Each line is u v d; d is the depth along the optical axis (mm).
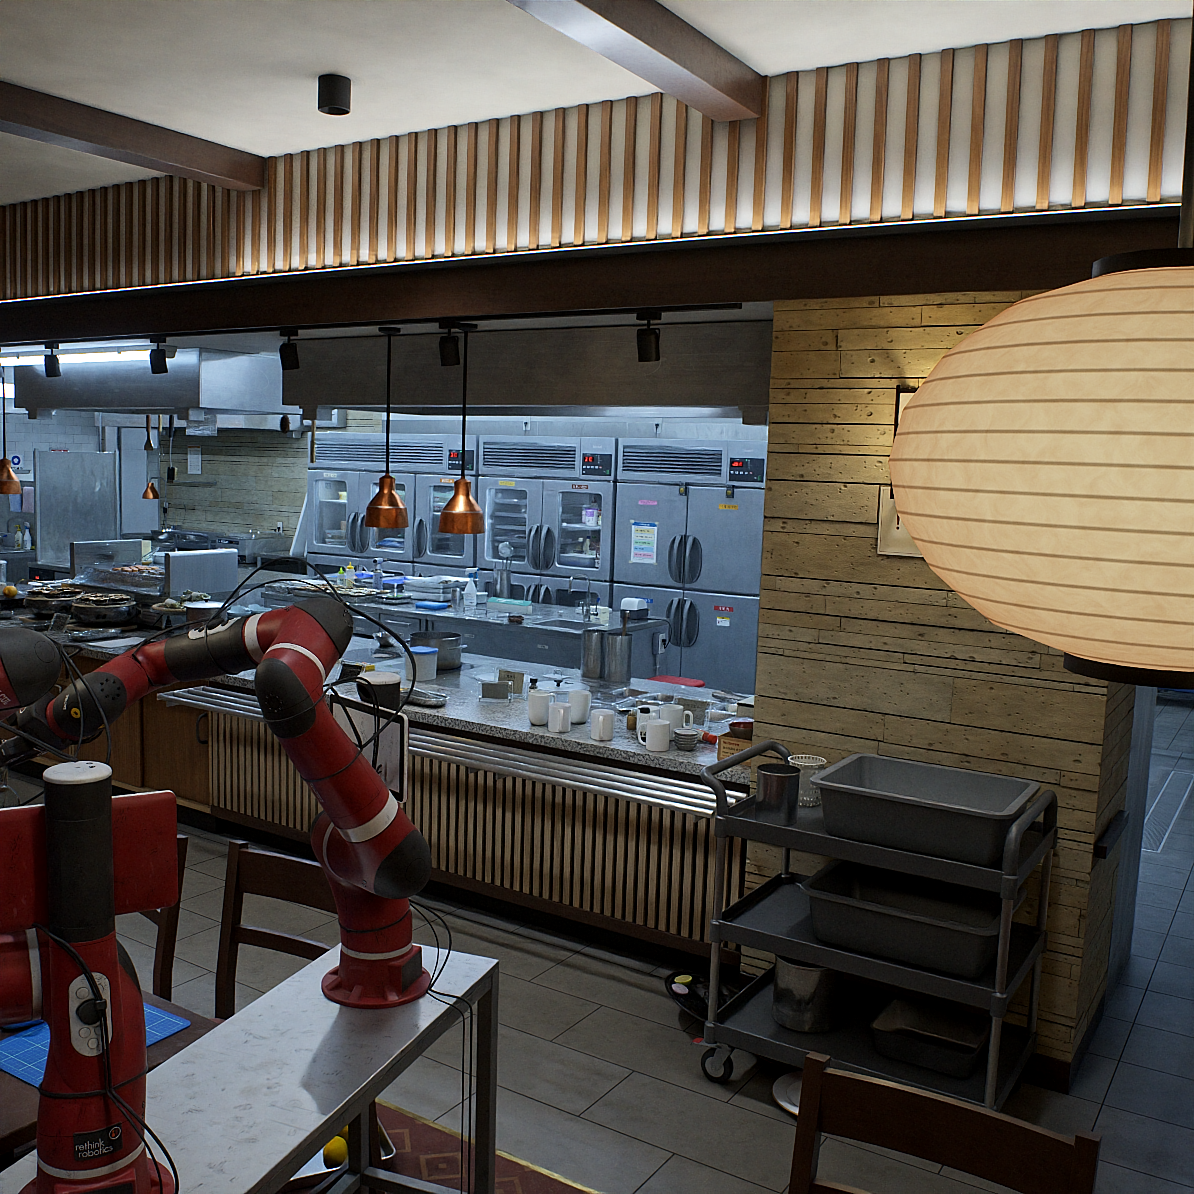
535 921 4439
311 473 10322
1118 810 3595
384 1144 2934
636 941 4199
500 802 4394
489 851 4442
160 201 4840
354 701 2183
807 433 3577
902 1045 3137
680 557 8393
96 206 5076
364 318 4246
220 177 4304
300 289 4410
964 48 3056
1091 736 3195
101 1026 1459
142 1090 1531
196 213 4698
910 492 821
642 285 3617
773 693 3709
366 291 4231
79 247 5135
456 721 4425
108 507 10182
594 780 3866
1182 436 661
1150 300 718
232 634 1964
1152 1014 3823
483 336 4733
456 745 4277
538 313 4054
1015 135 2990
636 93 3559
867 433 3475
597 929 4287
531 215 3820
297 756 1837
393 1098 3190
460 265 3951
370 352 5069
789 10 2854
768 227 3399
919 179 3151
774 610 3683
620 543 8658
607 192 3664
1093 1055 3539
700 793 3747
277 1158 1663
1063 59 2926
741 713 4473
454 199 4000
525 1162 2914
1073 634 773
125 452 13478
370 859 1936
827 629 3592
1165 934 4514
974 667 3359
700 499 8272
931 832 2985
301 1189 2765
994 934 2906
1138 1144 3054
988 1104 2874
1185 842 5692
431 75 3446
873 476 3476
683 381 4262
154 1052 1995
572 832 4238
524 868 4358
